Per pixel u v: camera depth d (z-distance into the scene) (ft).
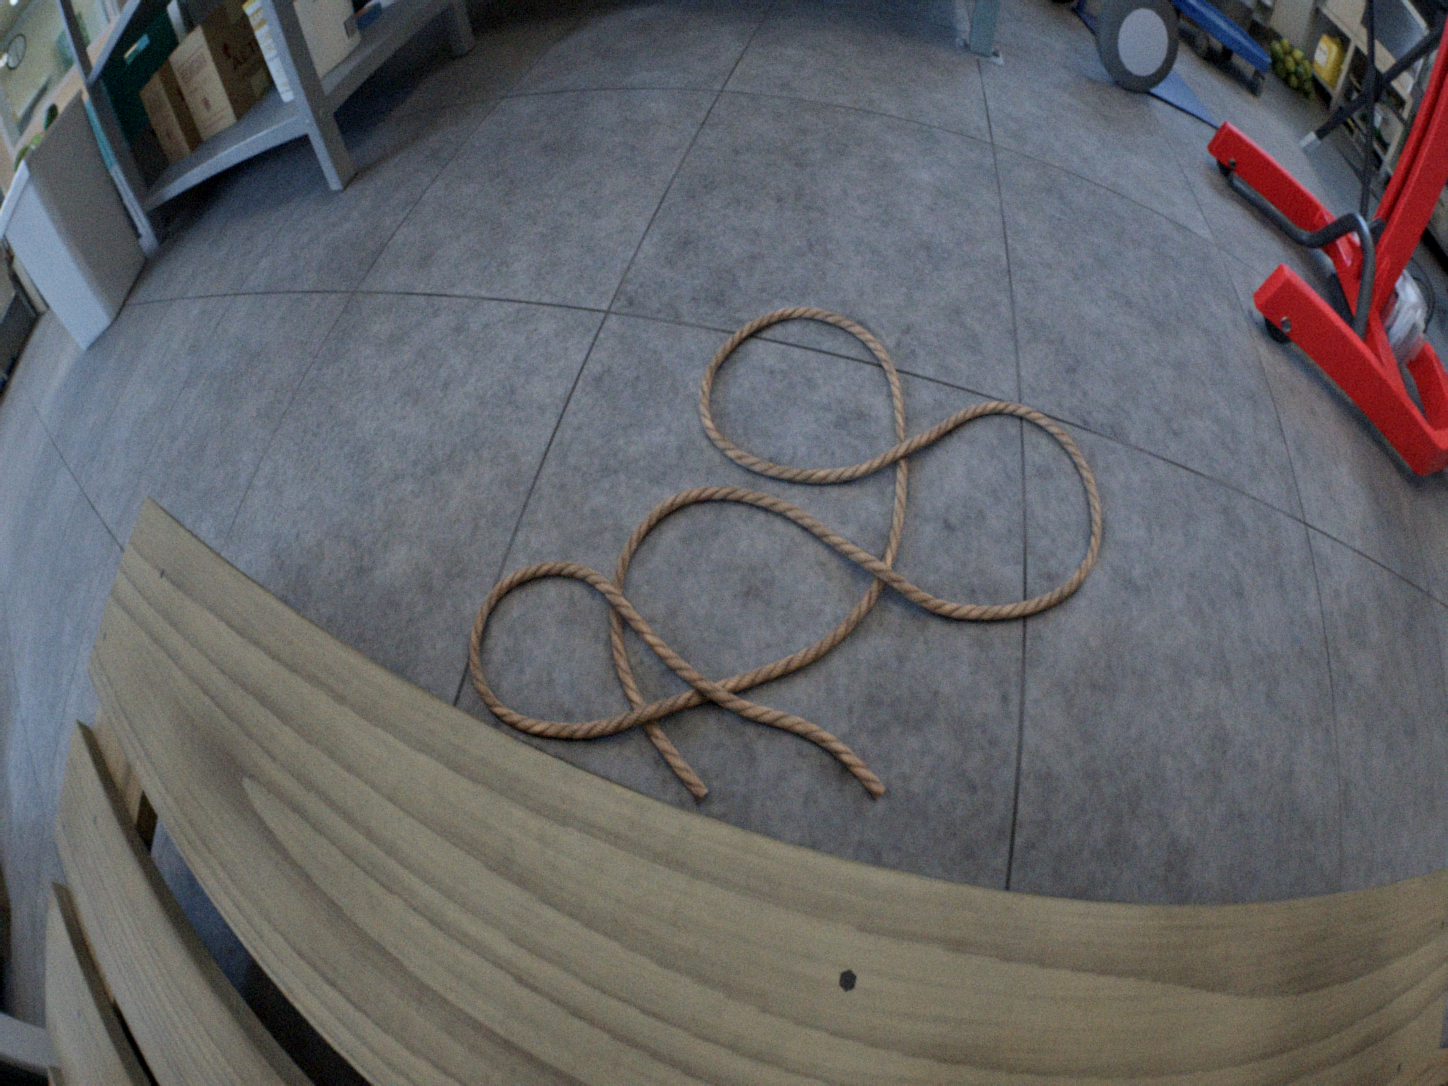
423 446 1.489
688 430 1.459
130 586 0.786
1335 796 0.886
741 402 1.491
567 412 1.505
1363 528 1.231
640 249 1.788
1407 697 0.927
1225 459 1.376
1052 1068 0.469
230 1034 0.442
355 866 0.590
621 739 1.138
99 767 0.609
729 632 1.229
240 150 2.106
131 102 2.060
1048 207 1.890
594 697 1.177
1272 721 1.022
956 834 1.026
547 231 1.878
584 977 0.551
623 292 1.700
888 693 1.157
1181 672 1.116
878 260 1.724
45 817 0.819
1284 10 4.652
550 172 2.064
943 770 1.082
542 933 0.572
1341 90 3.907
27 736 0.953
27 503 1.741
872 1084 0.491
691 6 2.885
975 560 1.275
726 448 1.400
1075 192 1.954
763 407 1.481
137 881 0.508
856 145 2.043
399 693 0.697
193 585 0.781
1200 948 0.491
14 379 3.889
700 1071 0.506
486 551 1.335
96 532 1.481
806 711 1.151
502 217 1.952
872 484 1.371
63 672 1.143
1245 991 0.444
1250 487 1.329
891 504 1.346
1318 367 1.583
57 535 1.517
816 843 1.039
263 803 0.614
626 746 1.132
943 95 2.279
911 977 0.540
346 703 0.689
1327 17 3.981
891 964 0.549
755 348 1.571
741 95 2.260
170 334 2.079
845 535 1.316
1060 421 1.440
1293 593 1.165
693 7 2.874
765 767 1.106
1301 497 1.304
